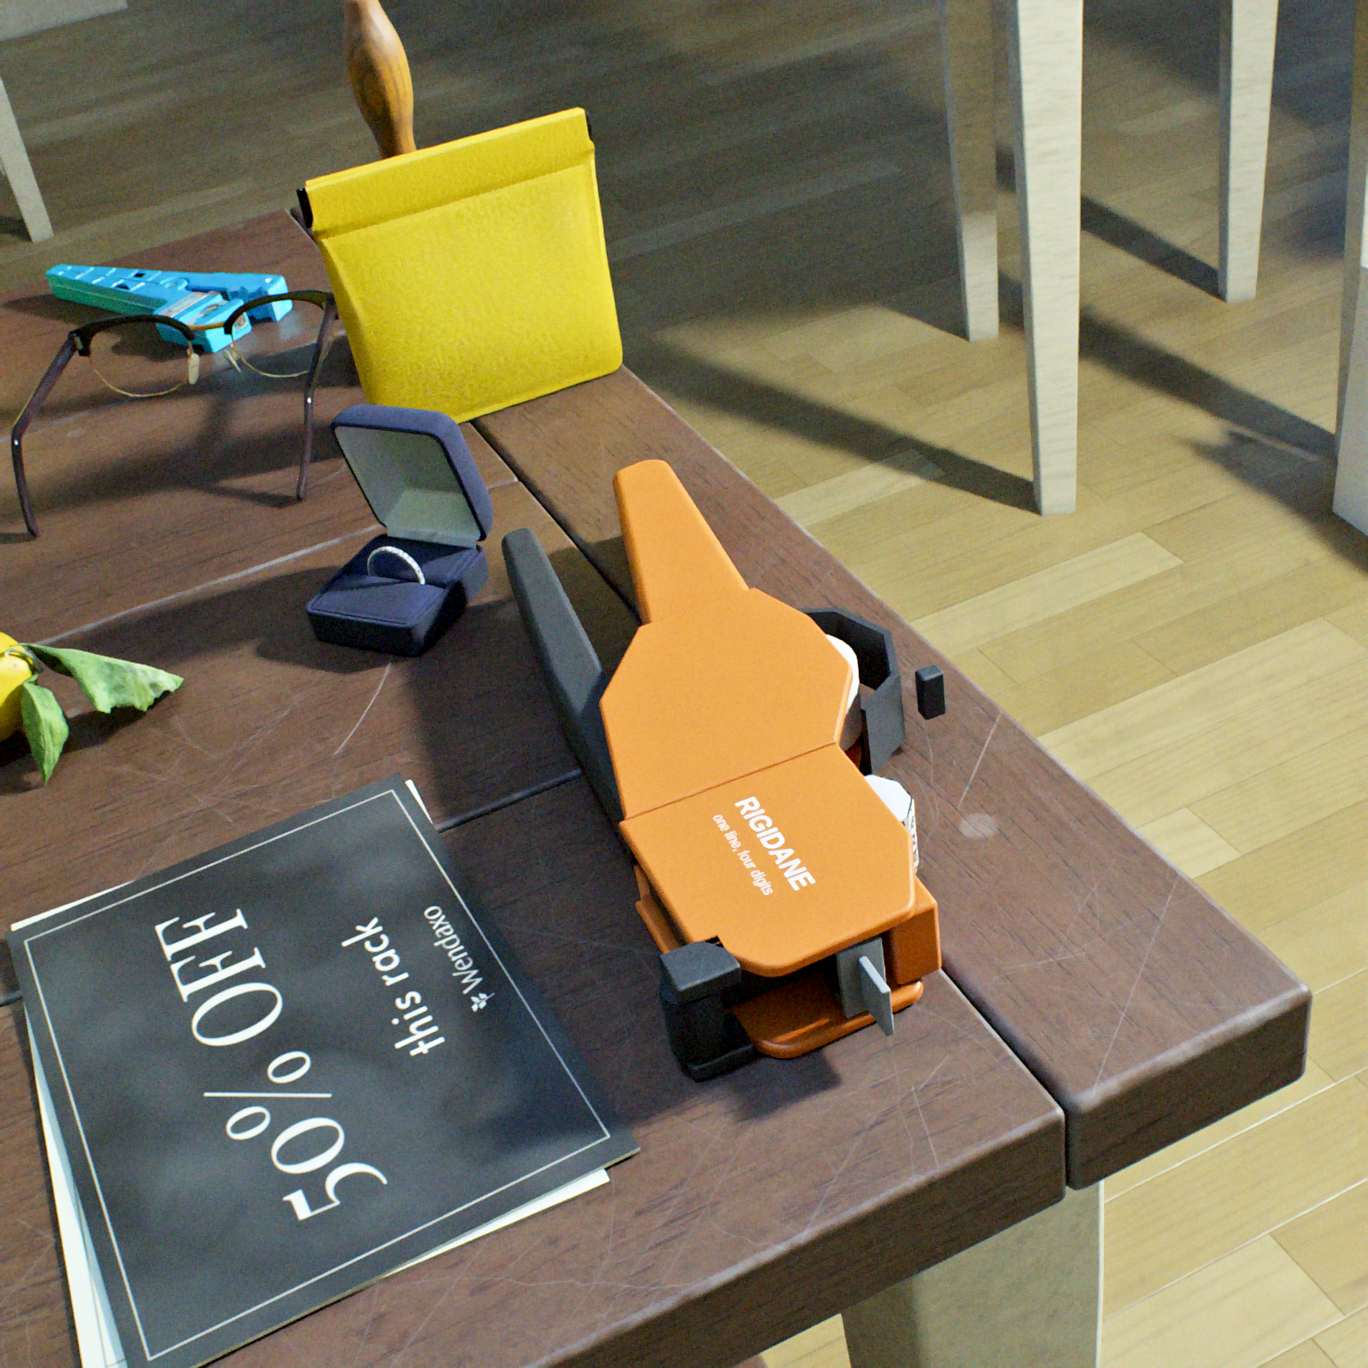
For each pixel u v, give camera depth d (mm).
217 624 664
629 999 481
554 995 486
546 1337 401
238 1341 408
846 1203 418
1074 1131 437
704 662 541
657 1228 420
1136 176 2898
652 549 604
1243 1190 1342
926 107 3288
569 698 547
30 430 823
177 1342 410
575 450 732
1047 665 1895
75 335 816
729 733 512
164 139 3785
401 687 614
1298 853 1618
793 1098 446
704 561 593
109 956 521
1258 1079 459
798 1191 423
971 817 520
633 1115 449
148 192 3526
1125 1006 454
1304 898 1573
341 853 543
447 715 597
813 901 452
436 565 649
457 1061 468
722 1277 407
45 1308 426
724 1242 414
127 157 3723
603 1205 428
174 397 828
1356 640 1853
